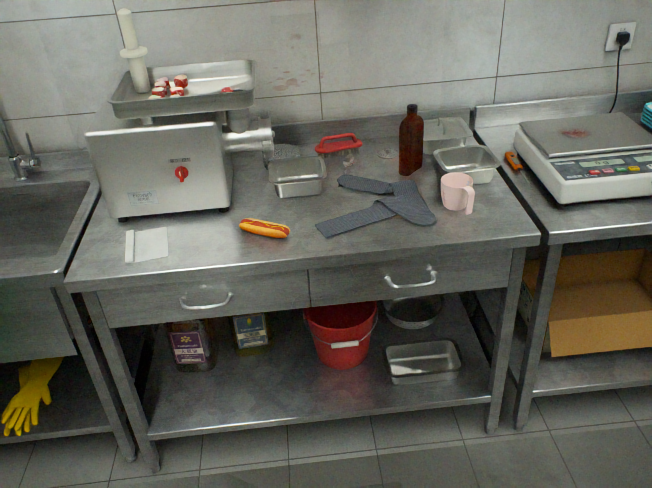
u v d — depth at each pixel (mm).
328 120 2037
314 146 2060
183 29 1849
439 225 1614
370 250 1539
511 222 1606
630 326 2015
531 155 1787
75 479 2015
